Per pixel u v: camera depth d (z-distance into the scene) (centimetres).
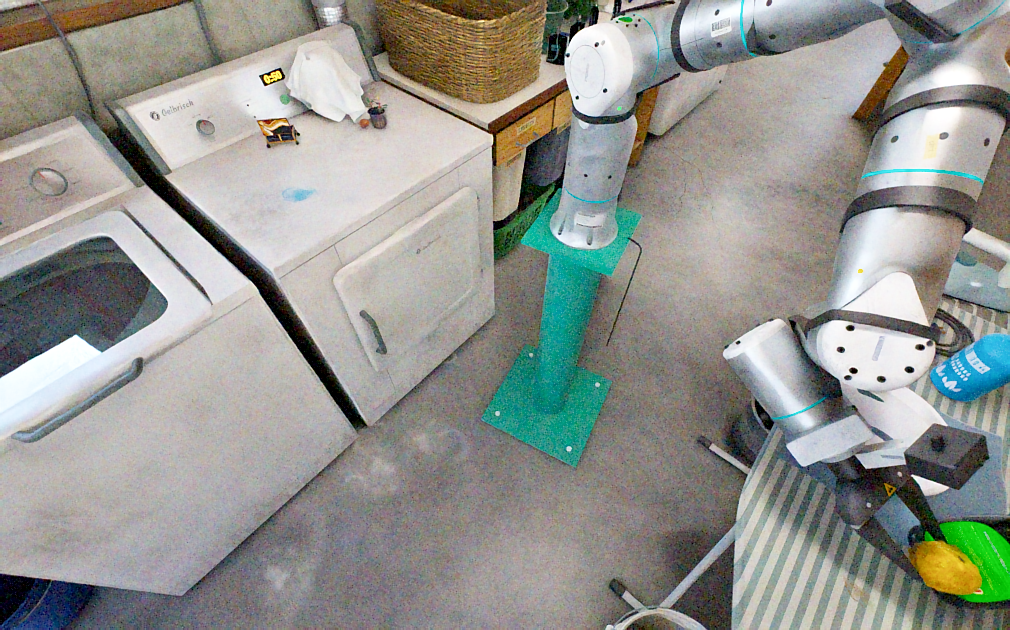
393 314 133.1
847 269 49.6
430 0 166.2
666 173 271.7
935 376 83.0
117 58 114.1
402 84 154.7
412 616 132.8
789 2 51.8
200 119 116.2
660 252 229.4
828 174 273.5
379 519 149.2
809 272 222.3
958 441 48.5
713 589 138.2
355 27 136.6
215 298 89.6
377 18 161.8
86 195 105.2
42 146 97.6
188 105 113.7
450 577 139.2
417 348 161.6
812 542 66.9
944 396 82.4
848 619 61.1
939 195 43.9
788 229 241.8
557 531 147.7
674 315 204.3
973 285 95.3
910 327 44.7
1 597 128.3
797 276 220.5
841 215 249.7
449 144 124.8
